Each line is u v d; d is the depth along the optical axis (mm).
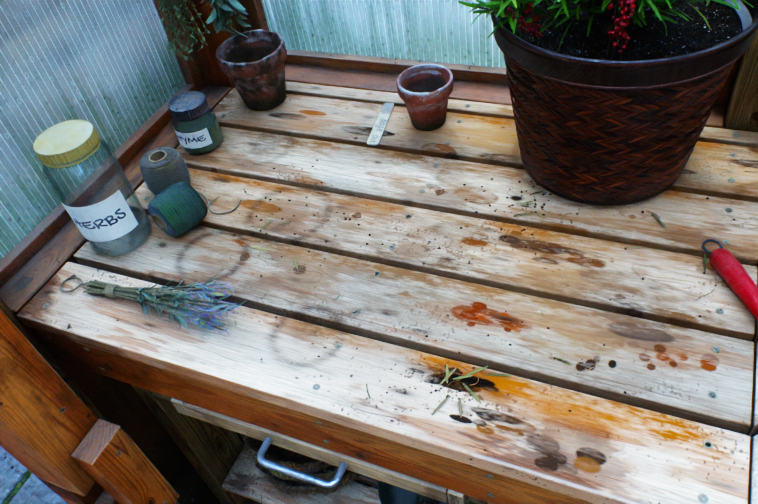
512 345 688
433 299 746
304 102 1073
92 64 943
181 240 875
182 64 1102
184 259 848
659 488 565
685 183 822
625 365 653
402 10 1027
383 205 871
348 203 883
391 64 1086
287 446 854
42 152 755
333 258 813
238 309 775
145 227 900
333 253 836
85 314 803
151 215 866
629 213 800
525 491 634
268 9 1125
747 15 713
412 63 1077
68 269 865
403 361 692
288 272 807
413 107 939
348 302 760
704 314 683
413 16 1028
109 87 980
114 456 848
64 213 925
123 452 862
